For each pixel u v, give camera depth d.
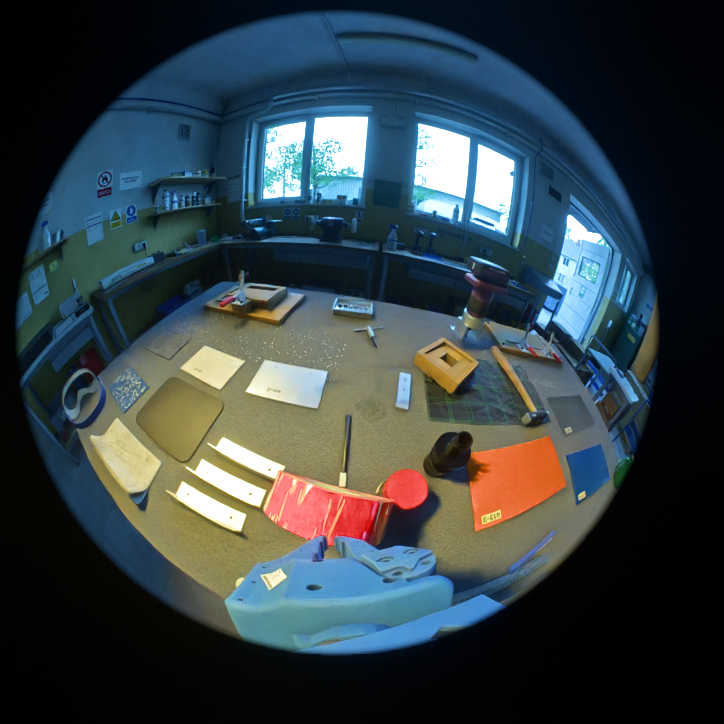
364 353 0.492
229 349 0.462
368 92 1.024
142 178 0.907
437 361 0.433
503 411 0.331
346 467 0.257
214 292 0.755
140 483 0.139
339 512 0.112
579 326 2.089
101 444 0.138
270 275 2.742
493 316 2.193
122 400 0.253
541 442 0.233
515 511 0.136
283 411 0.336
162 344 0.437
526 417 0.286
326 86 0.979
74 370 0.542
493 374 0.438
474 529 0.142
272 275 2.735
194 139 1.230
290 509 0.116
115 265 1.027
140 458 0.177
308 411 0.342
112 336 1.092
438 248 2.043
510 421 0.305
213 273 2.268
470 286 1.599
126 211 0.922
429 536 0.152
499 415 0.324
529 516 0.115
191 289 1.939
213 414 0.301
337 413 0.343
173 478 0.180
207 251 1.781
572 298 2.383
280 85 1.031
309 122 1.542
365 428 0.319
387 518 0.126
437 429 0.314
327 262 1.821
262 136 1.699
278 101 1.186
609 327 1.191
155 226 1.386
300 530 0.100
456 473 0.235
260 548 0.134
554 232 1.306
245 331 0.533
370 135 1.461
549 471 0.167
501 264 1.878
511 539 0.095
